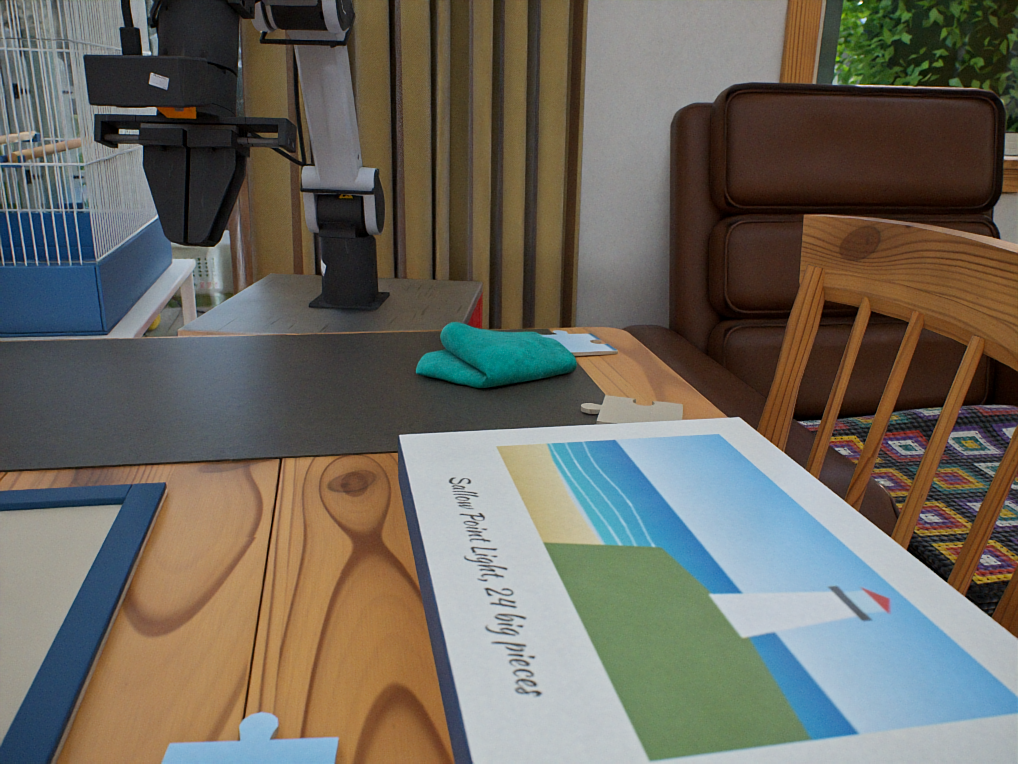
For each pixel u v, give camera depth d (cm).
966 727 32.2
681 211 157.8
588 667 35.0
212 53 65.7
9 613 44.5
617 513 47.8
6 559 49.4
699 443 57.6
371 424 71.1
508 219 161.0
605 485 51.1
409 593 47.9
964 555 63.2
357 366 85.5
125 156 120.3
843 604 39.8
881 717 32.6
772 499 49.9
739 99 150.2
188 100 59.4
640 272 181.5
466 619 37.9
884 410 74.8
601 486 51.0
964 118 155.0
